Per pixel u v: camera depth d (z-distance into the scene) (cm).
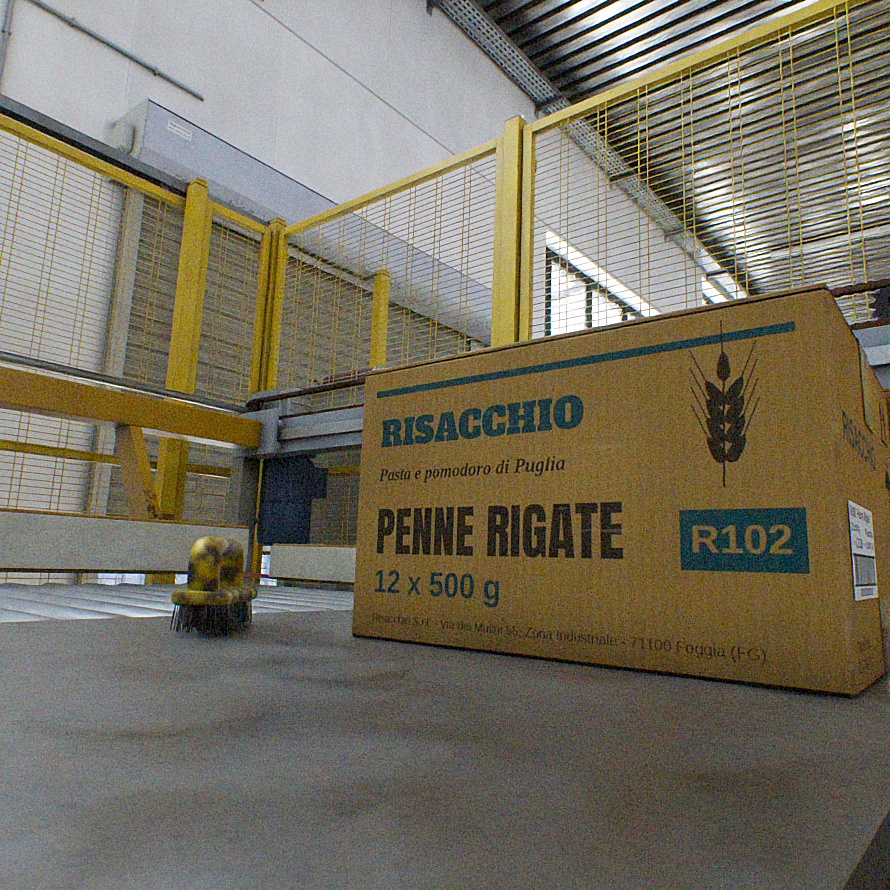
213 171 334.7
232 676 39.5
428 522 59.4
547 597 51.4
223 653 49.0
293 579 162.4
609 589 48.5
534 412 54.6
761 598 42.4
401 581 60.3
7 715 28.3
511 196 195.5
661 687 40.7
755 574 42.9
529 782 21.8
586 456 51.2
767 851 16.9
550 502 52.5
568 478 51.9
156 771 21.6
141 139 307.9
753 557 43.1
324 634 64.1
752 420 44.4
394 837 17.0
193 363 236.7
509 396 56.3
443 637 56.6
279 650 51.6
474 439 57.8
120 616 75.9
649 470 48.1
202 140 331.3
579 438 51.8
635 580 47.5
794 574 41.5
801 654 40.6
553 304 879.0
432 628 57.4
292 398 214.9
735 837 17.8
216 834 16.8
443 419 60.2
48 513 136.8
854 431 47.0
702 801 20.5
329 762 23.2
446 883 14.7
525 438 54.8
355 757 23.9
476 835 17.3
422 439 61.4
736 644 42.9
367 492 64.5
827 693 39.7
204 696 33.6
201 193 242.9
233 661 45.3
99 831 16.8
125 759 22.8
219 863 15.3
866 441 51.5
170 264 341.9
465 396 59.2
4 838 16.2
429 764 23.4
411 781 21.5
